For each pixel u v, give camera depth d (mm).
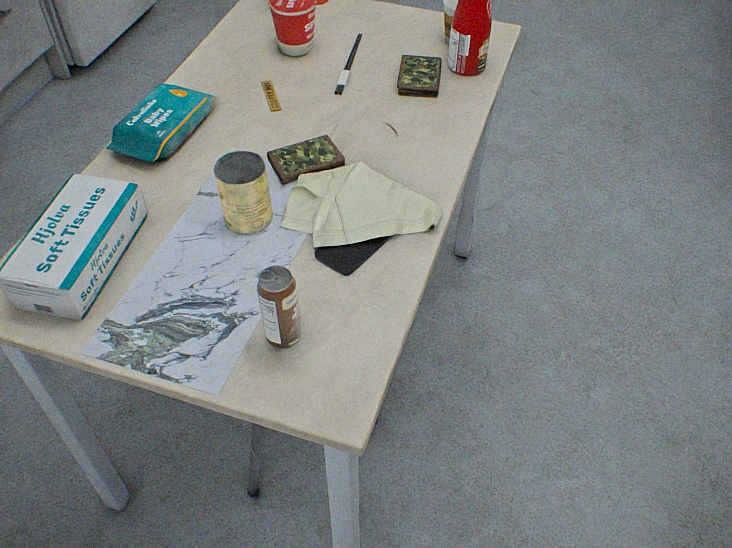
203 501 1612
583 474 1658
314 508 1602
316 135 1338
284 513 1594
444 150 1310
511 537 1560
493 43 1550
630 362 1864
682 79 2716
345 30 1584
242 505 1606
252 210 1130
